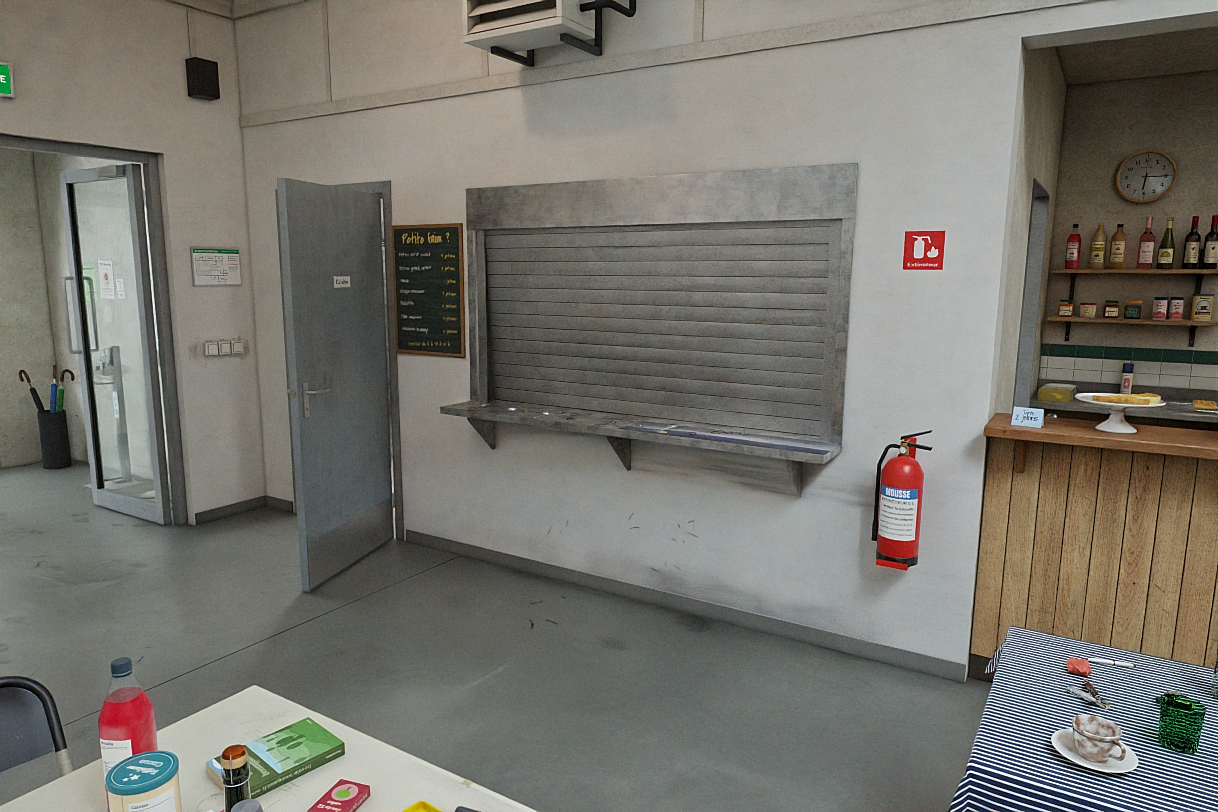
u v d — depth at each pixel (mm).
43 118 4337
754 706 3119
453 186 4401
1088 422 3082
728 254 3634
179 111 4951
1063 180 4995
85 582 4319
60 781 1464
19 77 4227
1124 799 1425
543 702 3140
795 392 3593
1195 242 4594
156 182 4937
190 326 5139
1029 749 1574
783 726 2982
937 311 3166
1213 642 2873
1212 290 4676
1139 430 2929
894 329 3262
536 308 4276
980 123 2995
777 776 2686
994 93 2957
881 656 3470
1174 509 2880
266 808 1394
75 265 5418
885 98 3159
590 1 3573
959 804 1535
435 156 4440
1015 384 3906
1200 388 4766
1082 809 1436
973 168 3028
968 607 3259
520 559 4504
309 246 4051
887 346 3286
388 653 3536
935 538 3290
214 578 4385
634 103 3746
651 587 4071
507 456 4463
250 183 5333
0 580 4341
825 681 3312
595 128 3875
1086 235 4970
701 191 3613
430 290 4579
